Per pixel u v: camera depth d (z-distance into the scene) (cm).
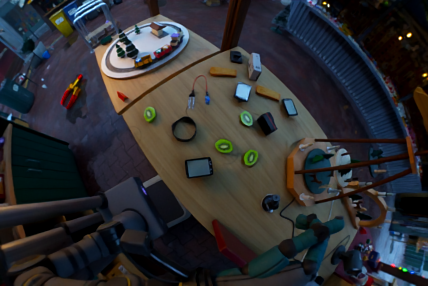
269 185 38.6
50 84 128.6
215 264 92.8
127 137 121.9
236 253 18.1
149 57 55.9
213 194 36.5
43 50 134.7
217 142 39.9
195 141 40.4
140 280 6.8
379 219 20.1
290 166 38.5
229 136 41.9
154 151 38.3
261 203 36.6
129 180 47.2
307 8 146.3
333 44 160.3
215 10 219.1
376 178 140.7
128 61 57.8
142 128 39.9
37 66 139.3
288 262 5.8
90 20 207.6
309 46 212.5
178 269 7.3
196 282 6.5
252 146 41.7
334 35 144.5
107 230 23.8
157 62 58.4
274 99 47.3
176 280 6.7
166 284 6.3
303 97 161.8
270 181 39.0
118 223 29.7
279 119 45.8
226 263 93.8
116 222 28.8
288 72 173.1
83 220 28.6
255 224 34.5
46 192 42.4
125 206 43.5
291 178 36.8
